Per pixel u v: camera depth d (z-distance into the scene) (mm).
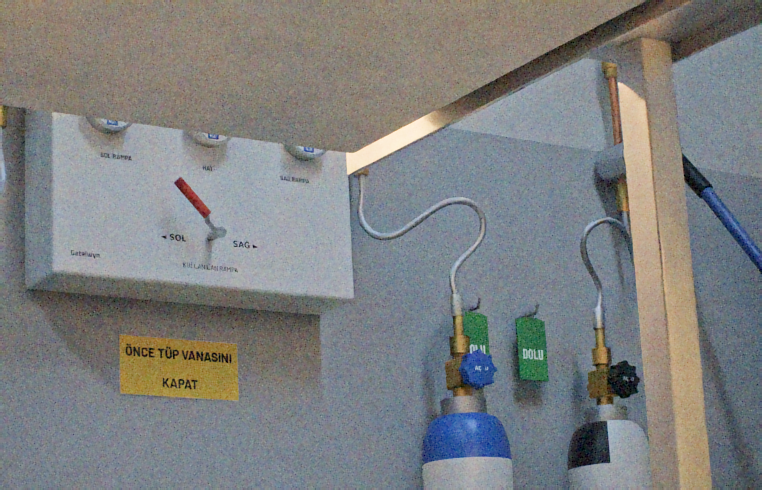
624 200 3302
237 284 2771
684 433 1515
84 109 1239
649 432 1538
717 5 1534
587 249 3307
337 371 2962
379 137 1332
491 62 1193
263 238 2815
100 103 1229
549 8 1107
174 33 1115
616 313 3309
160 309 2816
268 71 1188
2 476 2614
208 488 2788
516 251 3218
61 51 1132
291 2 1078
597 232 3329
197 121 1276
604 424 3041
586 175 3347
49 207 2646
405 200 3114
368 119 1292
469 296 3140
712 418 3377
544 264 3245
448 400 2918
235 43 1137
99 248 2660
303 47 1150
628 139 1596
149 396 2771
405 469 2988
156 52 1144
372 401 2984
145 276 2690
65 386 2701
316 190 2888
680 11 1544
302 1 1077
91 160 2687
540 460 3140
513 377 3150
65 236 2635
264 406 2875
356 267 3029
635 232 1577
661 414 1528
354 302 3011
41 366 2687
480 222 3010
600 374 3092
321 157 2907
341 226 2897
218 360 2847
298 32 1125
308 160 2893
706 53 3595
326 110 1268
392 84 1224
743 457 3397
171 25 1102
